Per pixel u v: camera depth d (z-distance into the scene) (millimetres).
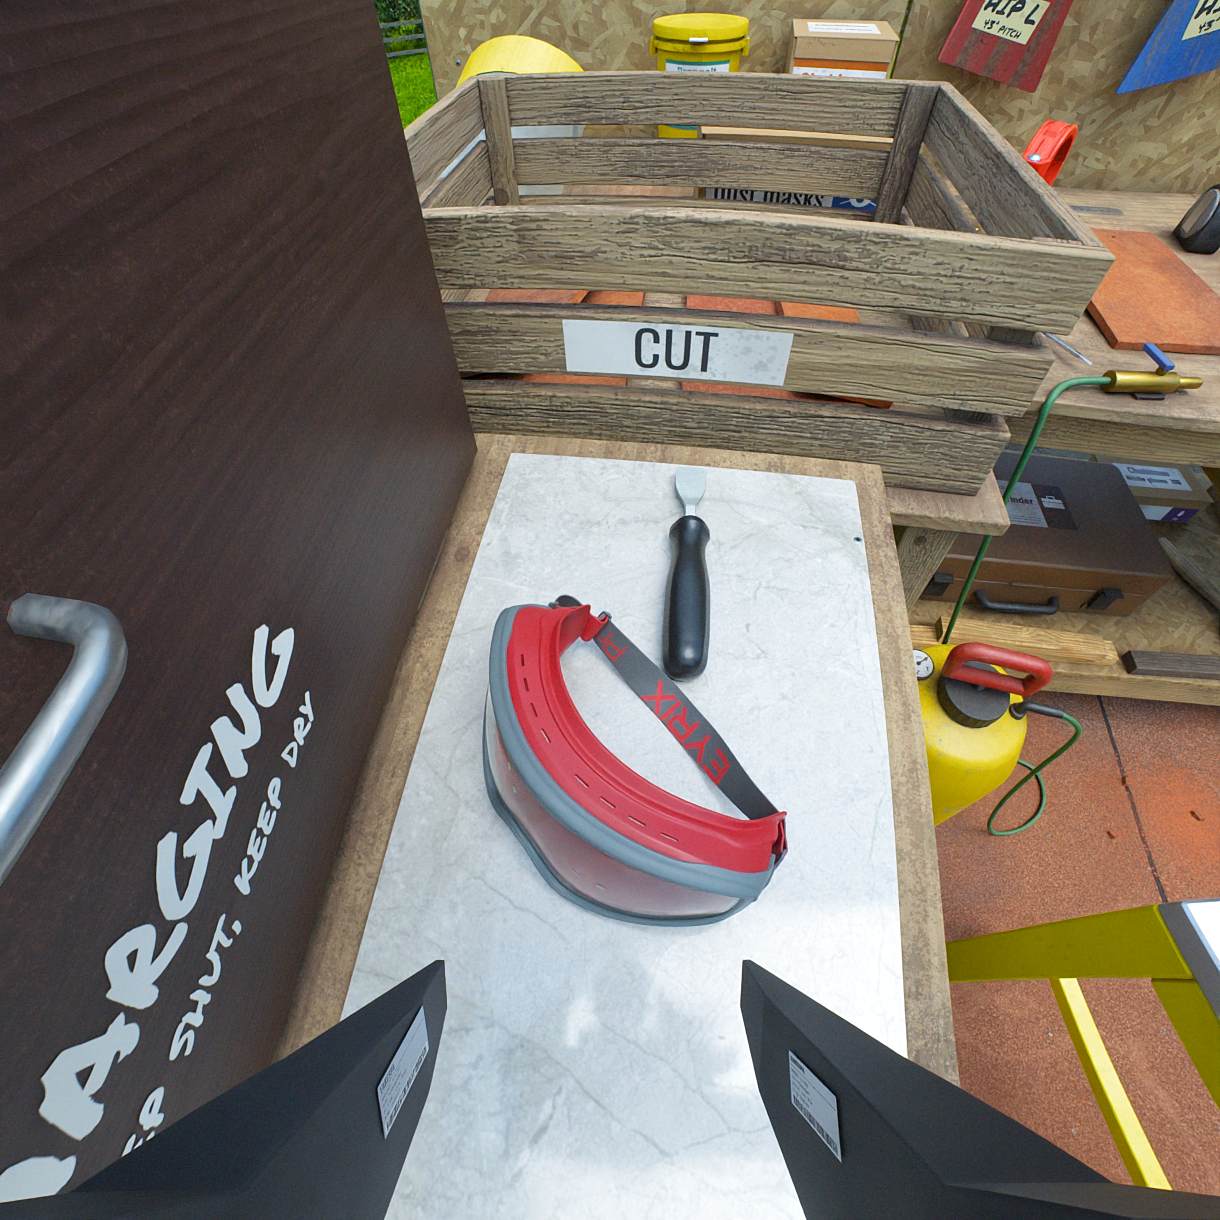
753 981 96
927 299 339
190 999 169
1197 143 789
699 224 327
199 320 155
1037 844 1021
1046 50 708
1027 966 321
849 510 386
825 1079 70
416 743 307
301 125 182
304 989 239
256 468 190
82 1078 134
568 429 471
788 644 331
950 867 1012
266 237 176
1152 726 1136
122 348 131
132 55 123
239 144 157
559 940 249
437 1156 203
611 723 309
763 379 407
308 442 218
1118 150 809
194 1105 172
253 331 178
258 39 157
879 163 585
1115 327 586
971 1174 50
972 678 692
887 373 386
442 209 347
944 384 384
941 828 1054
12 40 101
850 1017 225
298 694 227
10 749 113
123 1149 147
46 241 110
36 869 120
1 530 109
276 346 191
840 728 301
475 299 632
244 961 195
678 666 306
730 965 241
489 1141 205
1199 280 631
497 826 280
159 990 156
